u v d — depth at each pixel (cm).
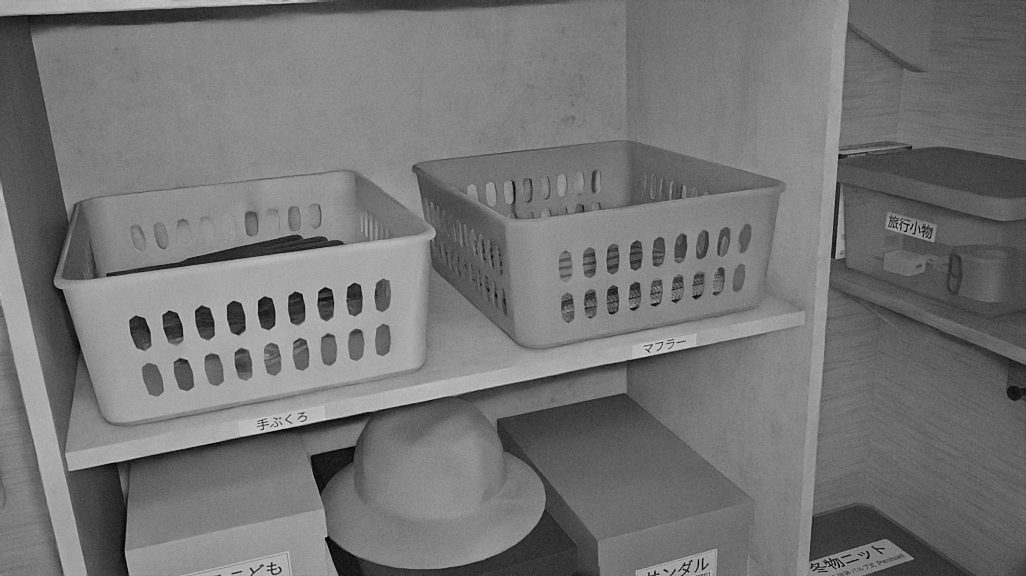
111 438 72.1
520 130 117.1
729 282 90.5
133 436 72.3
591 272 97.6
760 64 93.8
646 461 109.5
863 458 159.5
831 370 150.9
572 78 117.7
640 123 118.8
